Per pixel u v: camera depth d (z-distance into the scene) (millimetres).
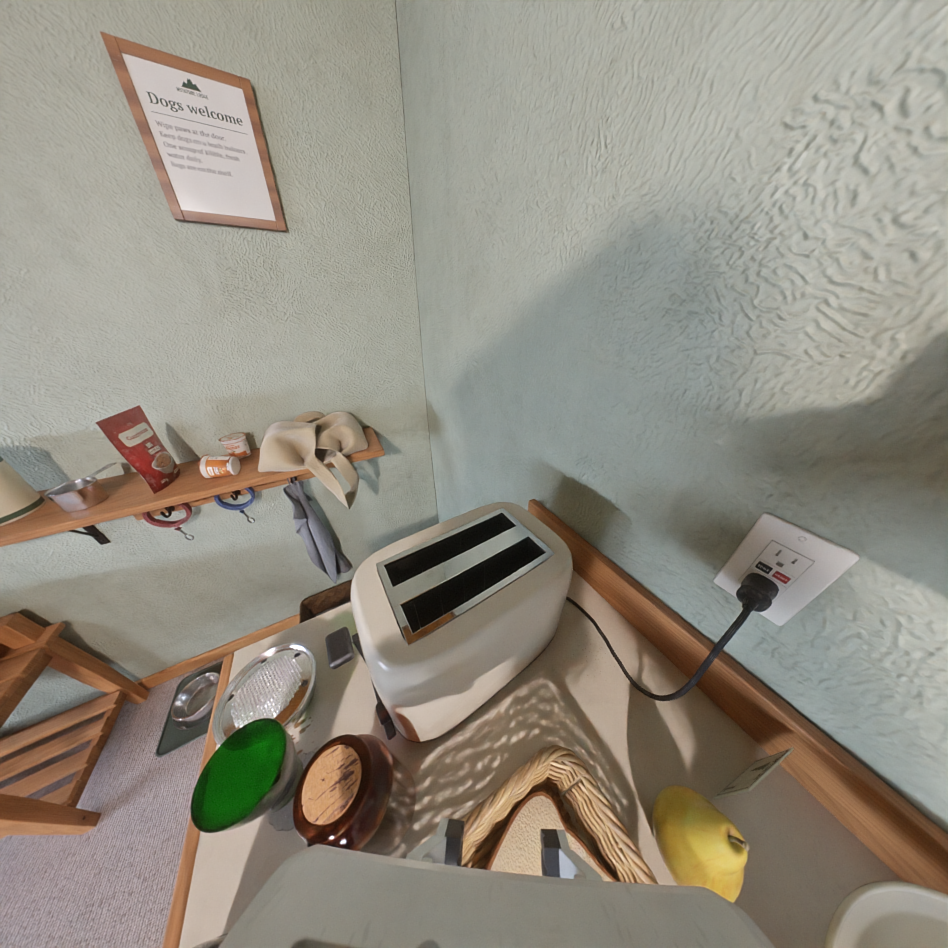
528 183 377
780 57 161
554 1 270
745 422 241
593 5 241
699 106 203
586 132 287
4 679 564
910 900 151
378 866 97
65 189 431
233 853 203
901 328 154
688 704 313
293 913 78
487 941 75
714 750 274
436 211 632
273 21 470
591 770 262
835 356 182
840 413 186
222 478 655
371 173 670
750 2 163
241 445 740
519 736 287
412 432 1114
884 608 188
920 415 156
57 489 515
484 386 653
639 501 366
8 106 366
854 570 199
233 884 190
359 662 349
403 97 624
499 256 479
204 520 819
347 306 788
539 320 439
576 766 220
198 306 607
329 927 75
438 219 634
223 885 189
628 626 405
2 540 442
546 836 128
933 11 116
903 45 125
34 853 588
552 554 300
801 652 241
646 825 228
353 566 1251
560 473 497
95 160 436
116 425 521
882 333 161
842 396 183
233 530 883
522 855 196
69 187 433
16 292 449
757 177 188
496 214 454
